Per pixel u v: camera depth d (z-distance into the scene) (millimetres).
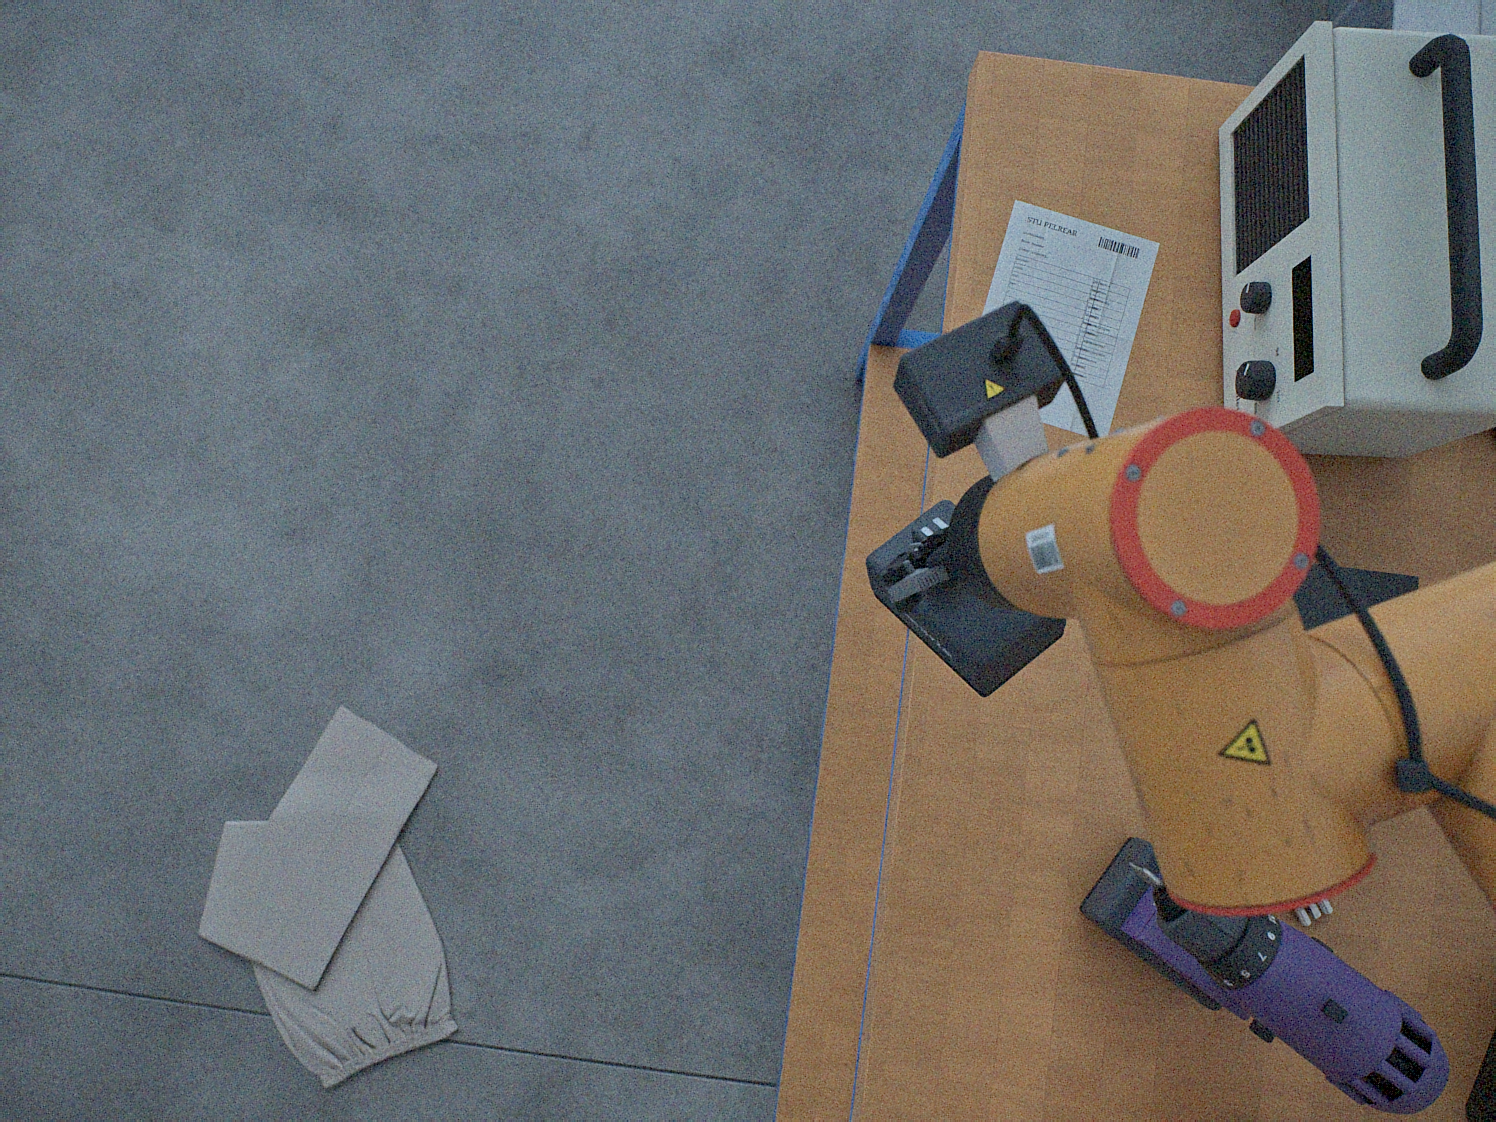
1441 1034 814
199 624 1733
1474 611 398
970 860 829
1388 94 730
